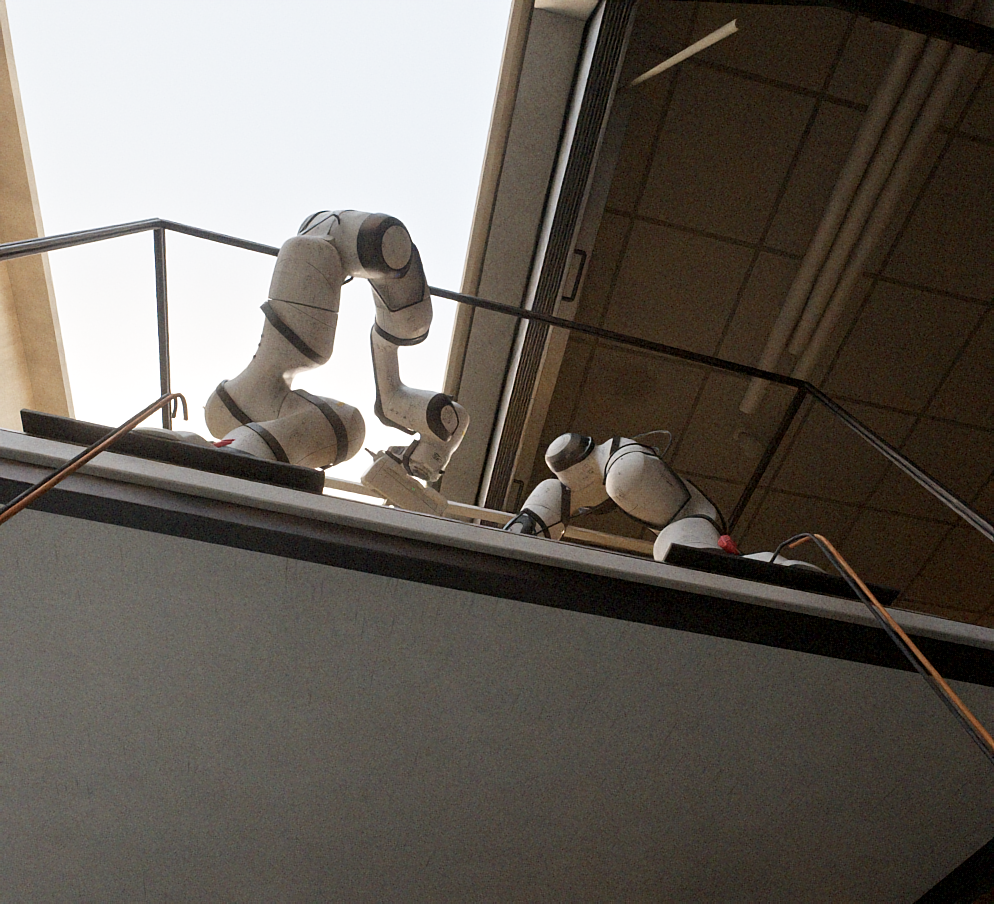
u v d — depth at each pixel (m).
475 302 1.412
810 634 0.572
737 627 0.565
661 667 0.636
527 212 1.790
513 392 1.791
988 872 0.810
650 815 0.781
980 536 3.266
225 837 0.797
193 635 0.605
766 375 1.514
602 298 2.584
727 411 2.864
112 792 0.741
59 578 0.565
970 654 0.608
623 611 0.553
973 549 3.312
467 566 0.528
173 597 0.579
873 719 0.685
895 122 1.536
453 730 0.686
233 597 0.579
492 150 2.779
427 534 0.543
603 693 0.656
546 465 3.006
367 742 0.696
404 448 1.223
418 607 0.588
